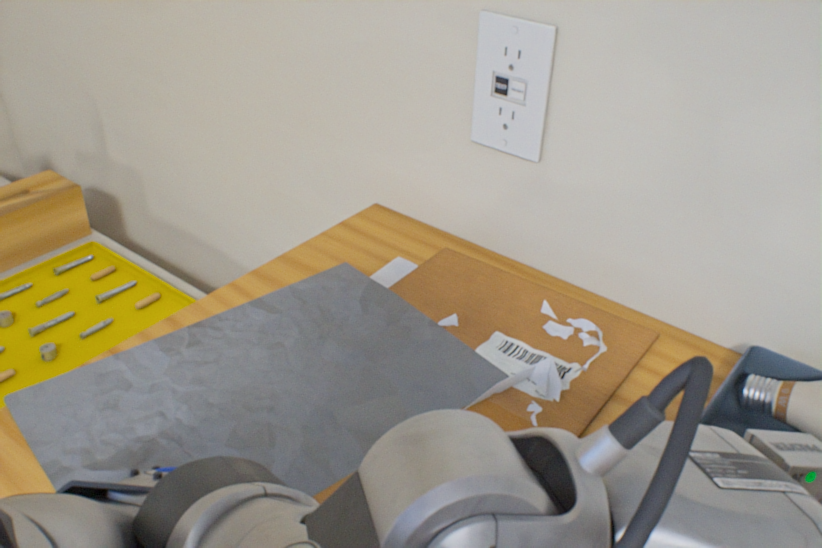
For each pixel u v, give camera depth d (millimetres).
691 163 575
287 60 803
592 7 572
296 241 928
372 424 533
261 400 549
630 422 228
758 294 586
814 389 515
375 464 240
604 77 590
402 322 630
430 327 625
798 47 497
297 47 786
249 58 840
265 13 794
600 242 656
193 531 288
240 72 859
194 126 960
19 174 1337
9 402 543
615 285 665
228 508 295
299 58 791
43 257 963
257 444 515
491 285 677
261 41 816
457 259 712
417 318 635
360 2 709
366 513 231
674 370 224
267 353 596
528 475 228
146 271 917
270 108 853
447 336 616
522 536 217
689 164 577
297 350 597
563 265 691
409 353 597
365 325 625
